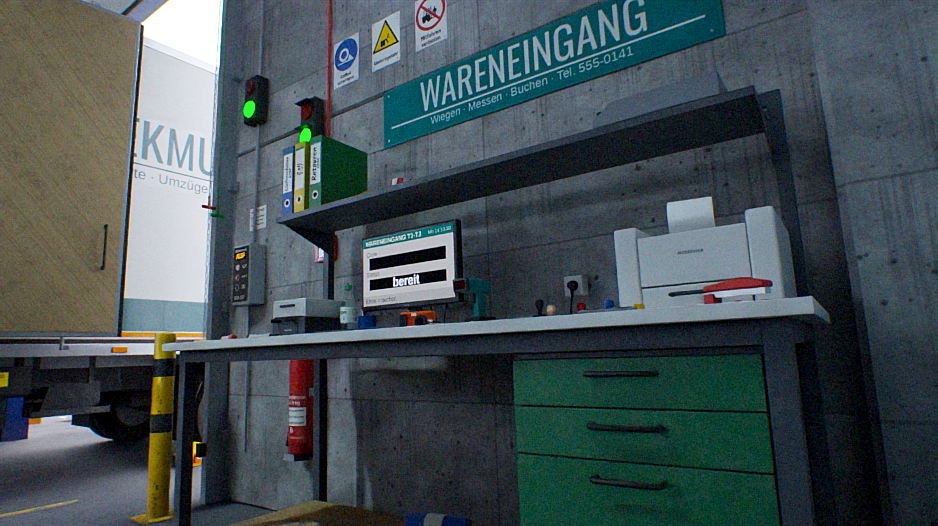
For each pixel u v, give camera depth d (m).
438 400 2.341
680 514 0.955
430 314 1.664
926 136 1.334
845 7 1.469
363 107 2.850
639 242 1.347
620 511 1.017
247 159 3.460
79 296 3.418
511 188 2.026
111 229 3.603
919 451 1.274
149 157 4.148
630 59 1.991
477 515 2.161
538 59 2.229
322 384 2.513
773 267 1.164
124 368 4.514
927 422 1.272
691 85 1.403
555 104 2.165
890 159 1.374
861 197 1.402
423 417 2.379
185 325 4.219
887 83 1.394
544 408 1.134
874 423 1.342
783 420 0.876
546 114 2.185
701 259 1.256
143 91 4.170
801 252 1.475
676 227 1.343
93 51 3.664
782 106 1.566
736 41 1.783
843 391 1.506
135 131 3.825
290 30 3.342
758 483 0.890
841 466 1.488
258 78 3.354
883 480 1.316
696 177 1.811
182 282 4.243
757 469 0.893
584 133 1.572
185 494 1.947
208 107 4.607
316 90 3.111
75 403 3.593
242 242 3.383
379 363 2.572
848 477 1.476
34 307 3.240
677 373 0.986
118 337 3.816
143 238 4.041
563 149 1.645
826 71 1.481
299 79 3.223
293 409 2.680
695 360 0.970
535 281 2.128
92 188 3.553
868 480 1.449
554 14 2.216
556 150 1.651
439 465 2.299
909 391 1.299
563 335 1.123
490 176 1.877
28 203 3.288
